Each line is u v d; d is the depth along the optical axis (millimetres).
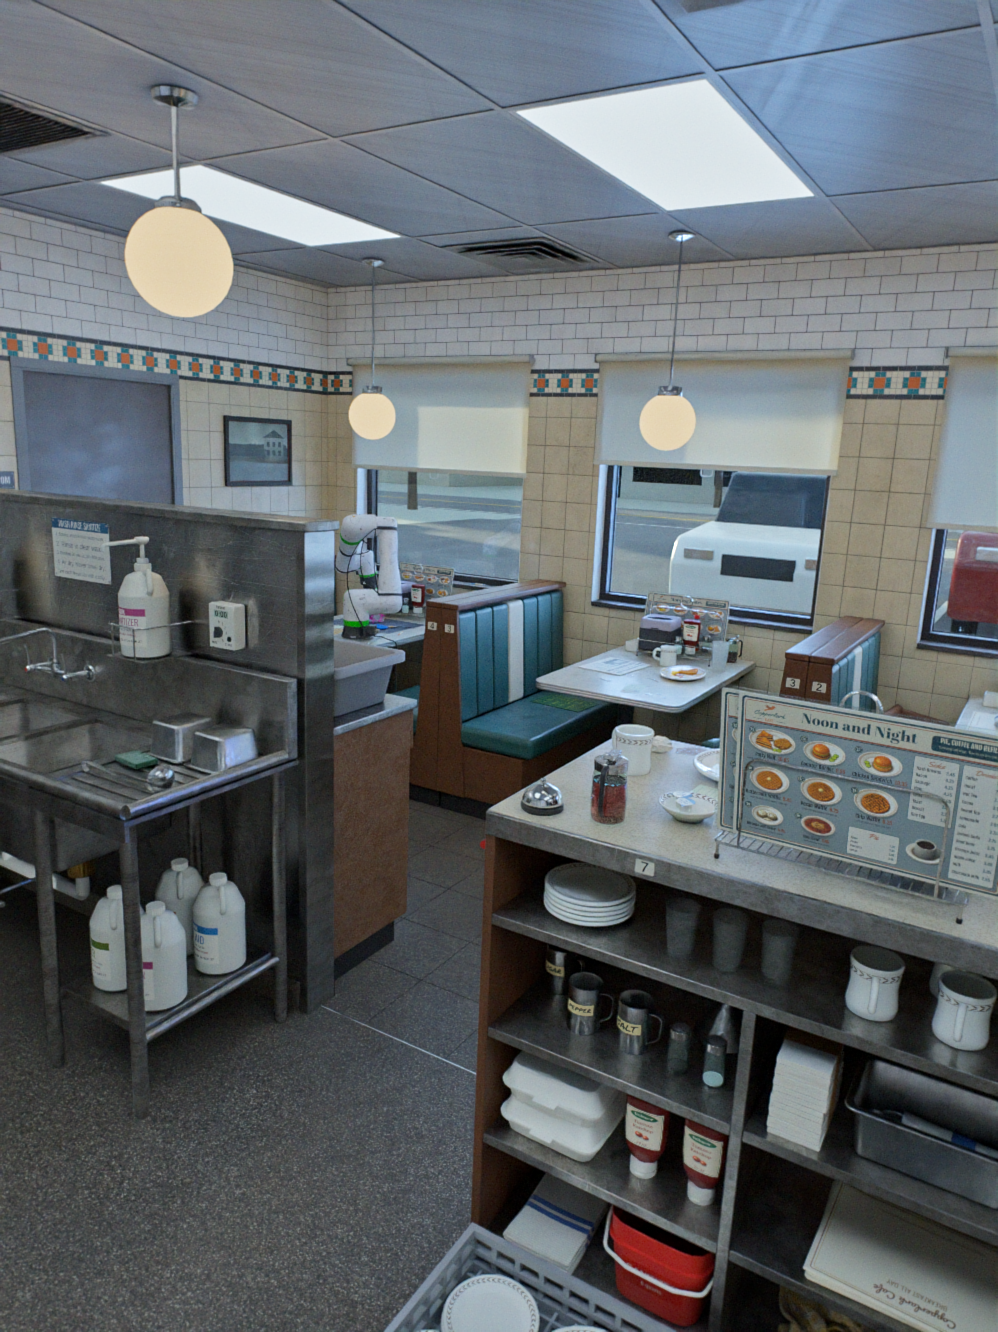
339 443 6037
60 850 2587
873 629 4197
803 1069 1560
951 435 4184
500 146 3006
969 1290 1592
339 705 3006
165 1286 1979
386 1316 1932
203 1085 2599
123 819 2254
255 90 2612
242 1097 2558
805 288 4417
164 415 4989
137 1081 2429
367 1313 1937
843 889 1515
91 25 2240
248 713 2752
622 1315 1709
